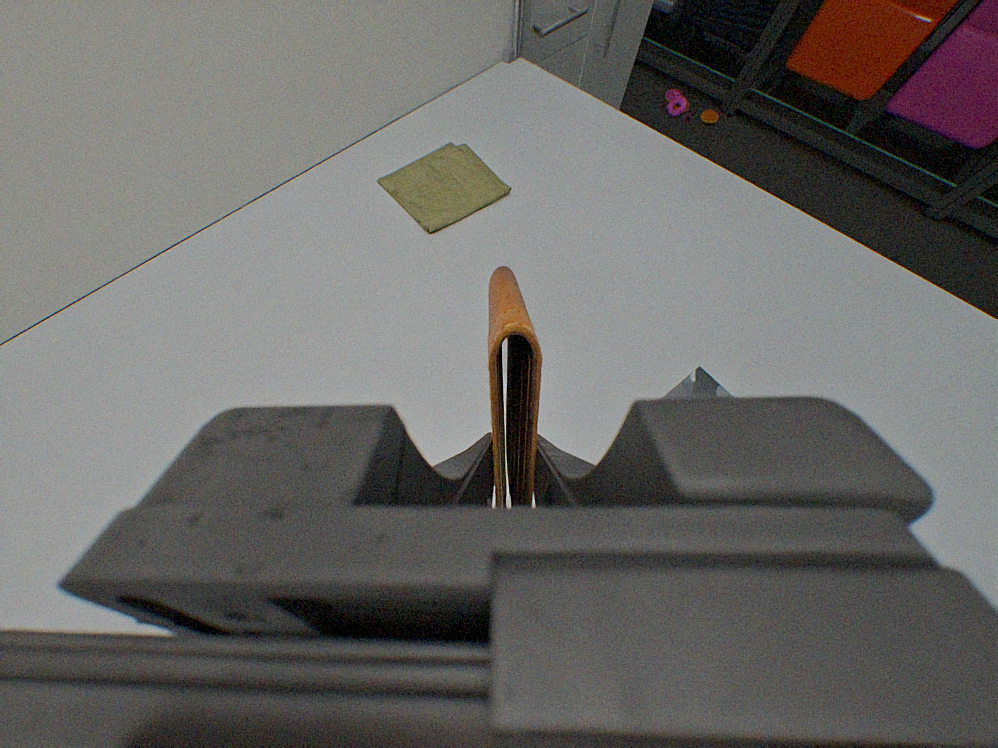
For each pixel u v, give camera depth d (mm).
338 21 479
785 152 1953
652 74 2245
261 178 540
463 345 452
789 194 1822
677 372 439
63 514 370
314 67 494
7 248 399
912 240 1702
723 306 478
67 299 469
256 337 456
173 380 431
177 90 413
